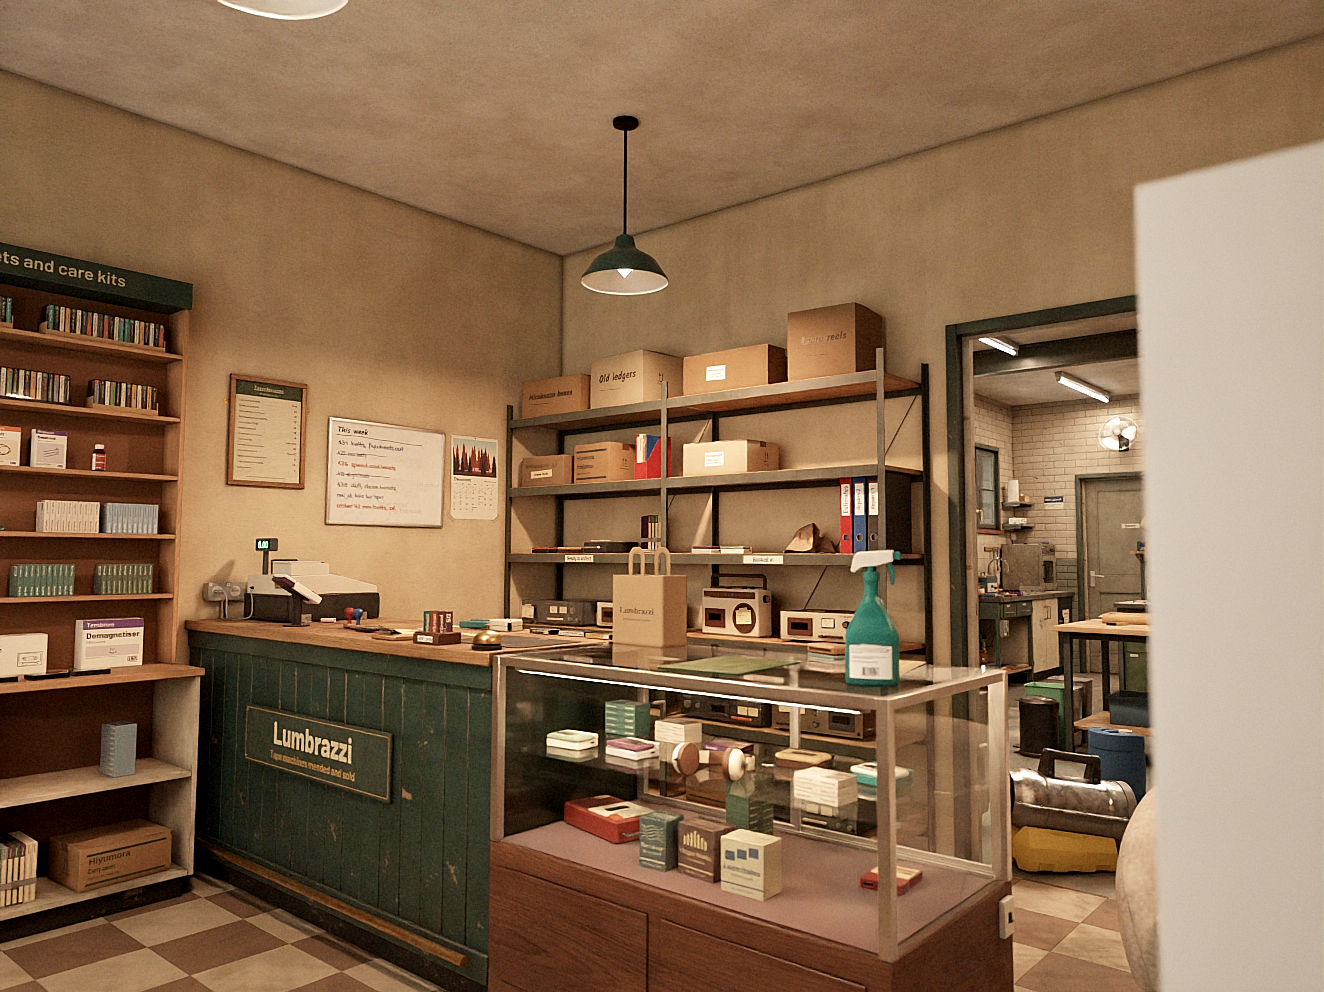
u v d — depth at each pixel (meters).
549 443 5.221
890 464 3.971
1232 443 0.618
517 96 3.498
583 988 2.218
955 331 3.804
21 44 3.155
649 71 3.314
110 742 3.283
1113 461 9.859
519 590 5.012
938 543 3.814
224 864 3.508
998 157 3.740
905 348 3.955
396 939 2.717
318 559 4.147
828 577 4.133
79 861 3.100
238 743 3.412
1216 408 0.625
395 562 4.443
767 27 3.035
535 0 2.893
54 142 3.431
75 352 3.445
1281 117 3.122
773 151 3.963
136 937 2.986
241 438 3.903
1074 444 10.122
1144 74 3.321
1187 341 0.639
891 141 3.864
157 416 3.516
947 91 3.447
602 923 2.190
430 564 4.591
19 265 3.186
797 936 1.859
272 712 3.244
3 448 3.183
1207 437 0.627
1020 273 3.658
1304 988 0.576
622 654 2.897
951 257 3.845
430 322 4.651
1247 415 0.613
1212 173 0.634
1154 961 2.227
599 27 3.039
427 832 2.664
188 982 2.673
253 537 3.930
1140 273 0.661
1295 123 3.095
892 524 3.692
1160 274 0.652
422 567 4.556
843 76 3.343
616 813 2.473
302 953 2.872
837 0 2.887
